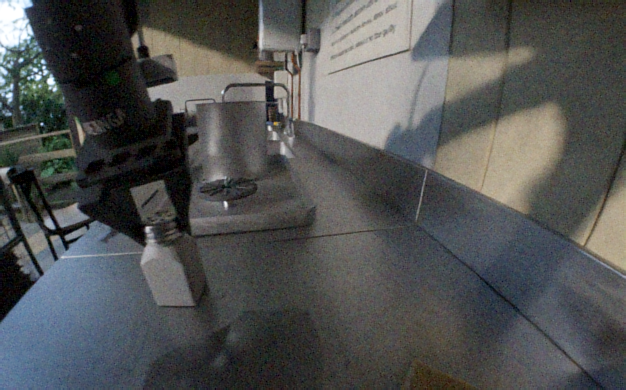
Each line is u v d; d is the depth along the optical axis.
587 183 0.155
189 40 2.054
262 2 0.977
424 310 0.230
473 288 0.255
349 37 0.593
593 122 0.142
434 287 0.261
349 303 0.242
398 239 0.360
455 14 0.266
